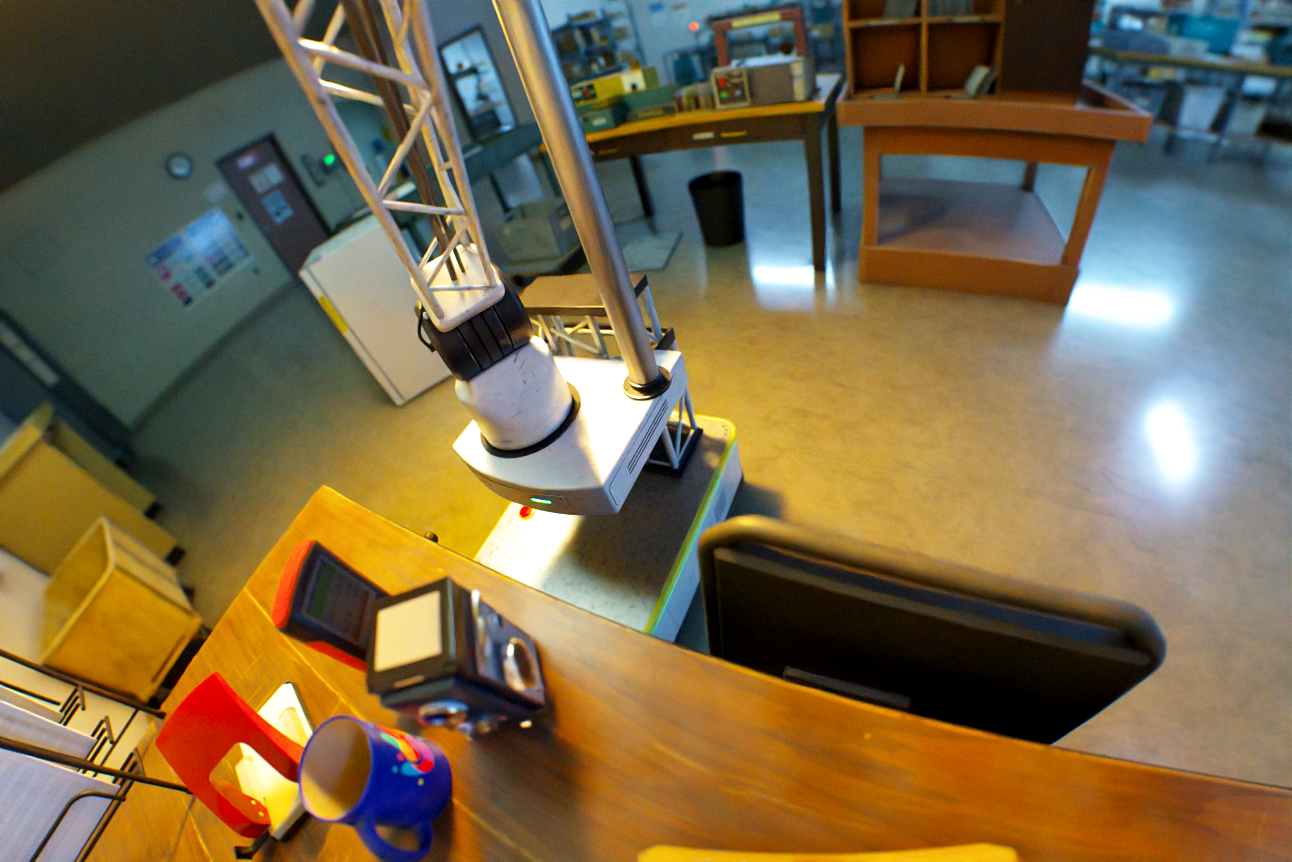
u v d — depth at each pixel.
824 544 0.327
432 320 0.575
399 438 2.065
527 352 0.729
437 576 0.480
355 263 1.748
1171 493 0.918
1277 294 1.183
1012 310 1.590
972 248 1.645
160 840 0.300
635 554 1.008
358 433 2.213
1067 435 1.160
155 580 1.340
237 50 3.439
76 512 1.448
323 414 2.494
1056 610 0.242
